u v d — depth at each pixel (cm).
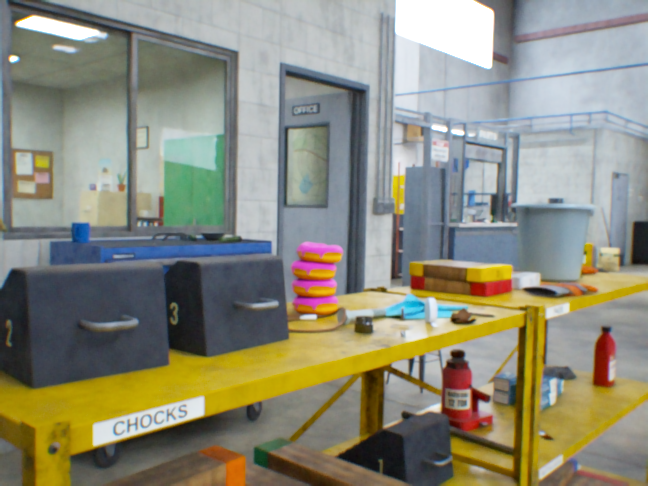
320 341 114.2
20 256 299.8
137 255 283.8
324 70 450.1
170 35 357.9
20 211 825.9
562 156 1397.2
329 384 429.7
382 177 508.1
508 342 580.5
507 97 1831.8
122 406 75.1
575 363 504.3
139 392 80.8
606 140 1356.9
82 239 298.3
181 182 612.2
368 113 488.6
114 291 89.9
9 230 301.6
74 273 86.2
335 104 499.2
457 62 1615.6
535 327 157.3
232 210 397.8
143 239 337.0
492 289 181.4
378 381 190.0
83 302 86.7
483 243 896.5
